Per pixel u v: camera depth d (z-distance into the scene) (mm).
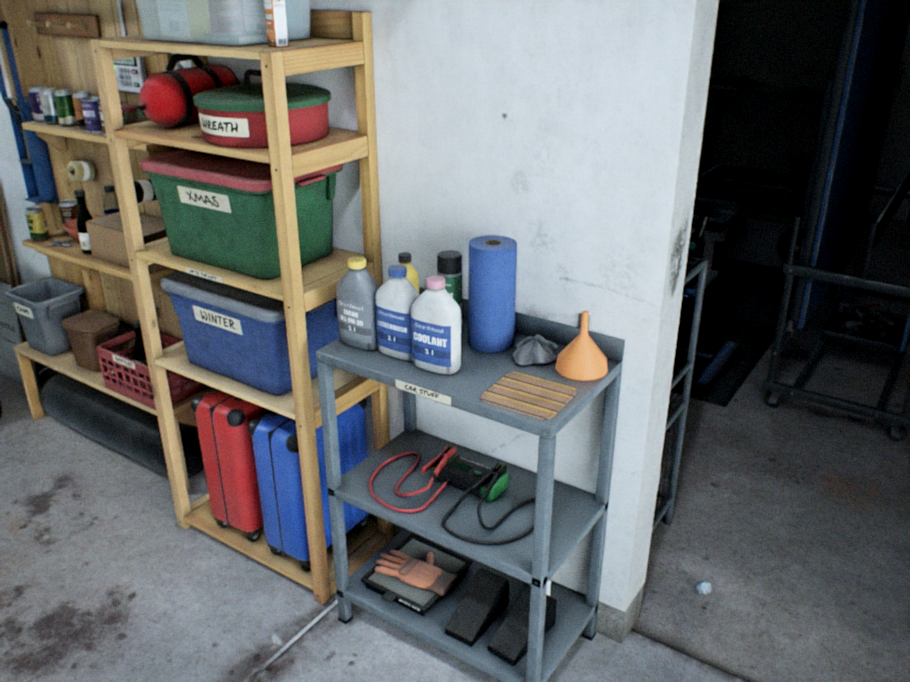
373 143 2192
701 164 7410
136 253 2401
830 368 3976
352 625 2446
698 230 3706
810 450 3313
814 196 3188
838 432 3438
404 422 2502
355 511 2659
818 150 3247
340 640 2392
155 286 2742
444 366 1937
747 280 5042
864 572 2650
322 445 2426
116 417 3190
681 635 2408
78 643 2373
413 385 1915
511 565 1957
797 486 3087
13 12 2911
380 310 1998
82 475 3150
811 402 3672
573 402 1832
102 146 2895
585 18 1761
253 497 2612
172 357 2570
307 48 1910
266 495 2497
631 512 2178
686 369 2560
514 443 2324
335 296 2215
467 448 2423
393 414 2567
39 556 2720
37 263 3505
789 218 5193
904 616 2469
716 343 4220
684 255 1966
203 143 2080
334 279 2197
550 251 2026
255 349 2298
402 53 2060
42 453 3289
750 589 2583
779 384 3504
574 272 2009
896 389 3781
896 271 5212
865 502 2994
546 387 1889
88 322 3129
